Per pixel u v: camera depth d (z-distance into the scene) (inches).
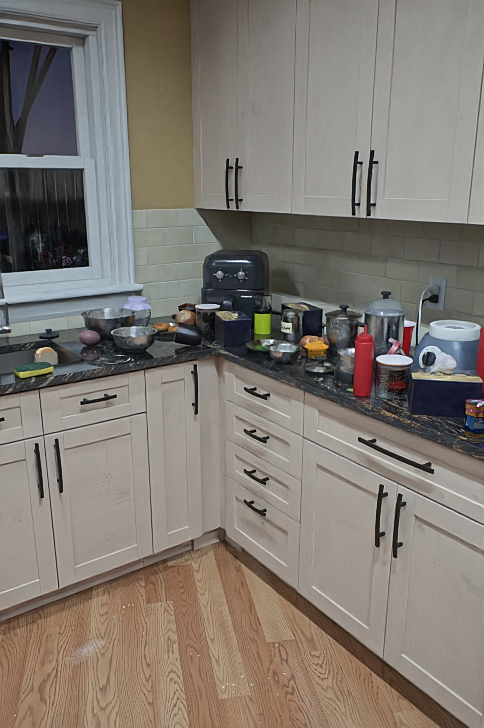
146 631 85.88
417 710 72.97
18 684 76.80
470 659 64.05
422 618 68.64
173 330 99.86
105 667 79.49
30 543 83.83
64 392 81.12
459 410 64.47
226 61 98.14
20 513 81.95
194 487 97.56
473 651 63.54
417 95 70.54
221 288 102.71
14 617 88.67
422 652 69.53
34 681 77.26
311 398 77.39
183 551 104.30
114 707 73.42
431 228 86.77
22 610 89.40
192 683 76.94
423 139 70.88
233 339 93.01
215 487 101.11
